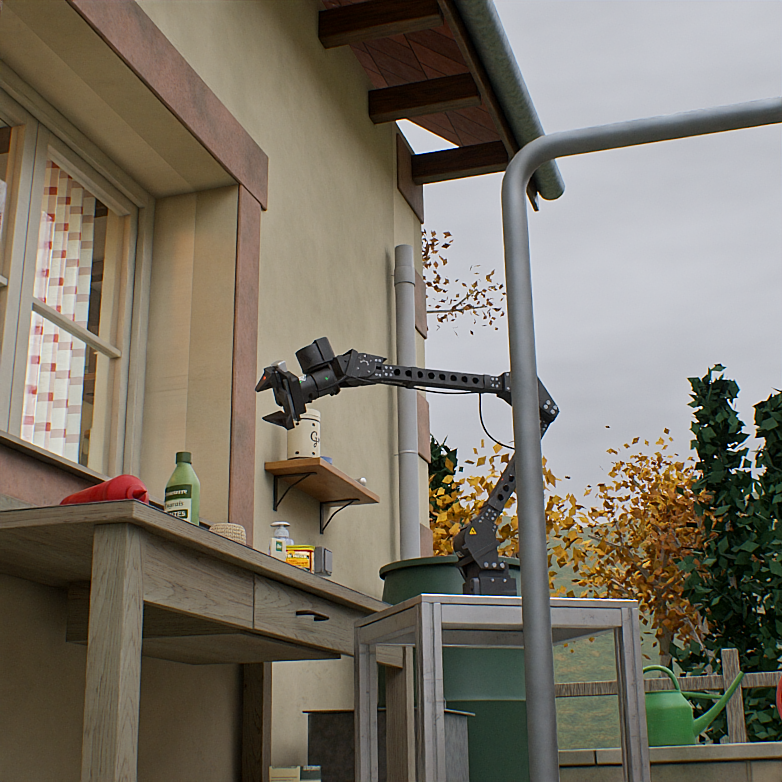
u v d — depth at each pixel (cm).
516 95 500.7
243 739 312.0
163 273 355.7
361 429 445.3
